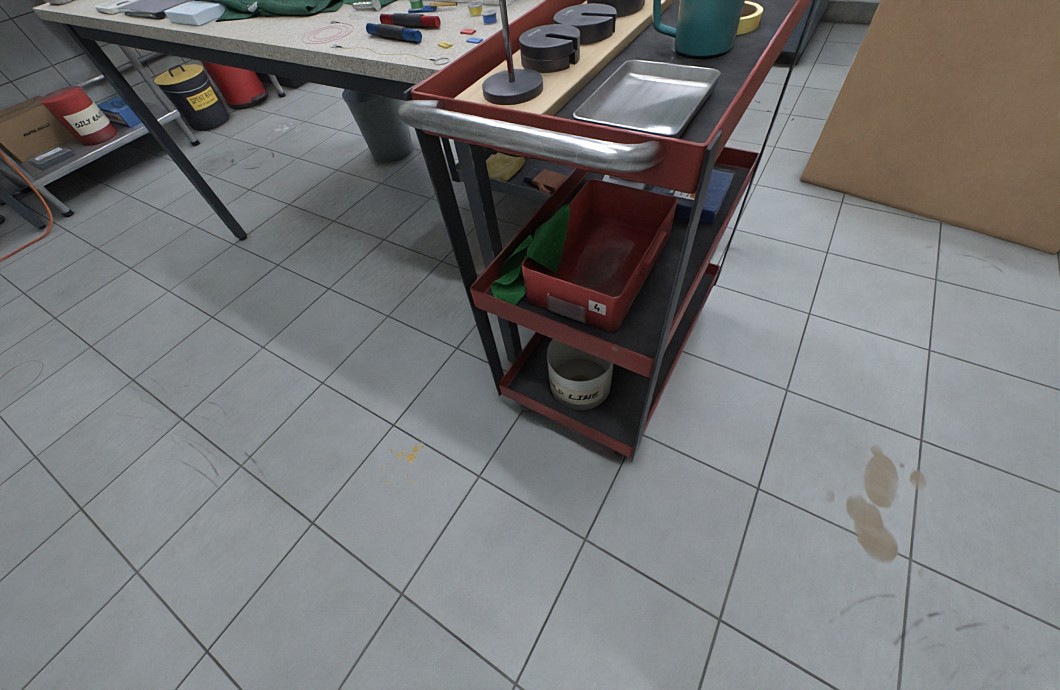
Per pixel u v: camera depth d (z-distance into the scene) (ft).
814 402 3.597
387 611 2.986
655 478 3.350
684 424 3.596
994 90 3.831
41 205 7.022
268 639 2.956
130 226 6.356
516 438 3.674
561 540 3.149
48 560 3.446
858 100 4.503
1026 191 4.118
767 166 5.656
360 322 4.692
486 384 4.037
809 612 2.742
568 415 3.270
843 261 4.514
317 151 7.182
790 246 4.726
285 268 5.396
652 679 2.621
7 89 6.887
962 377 3.598
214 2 2.934
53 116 6.795
